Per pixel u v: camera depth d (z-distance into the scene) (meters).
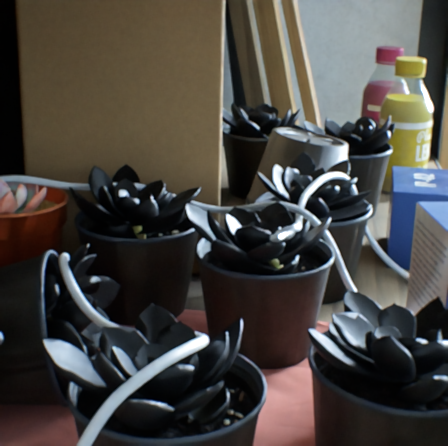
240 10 1.657
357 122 0.939
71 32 0.689
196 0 0.685
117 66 0.699
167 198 0.657
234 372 0.459
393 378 0.425
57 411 0.542
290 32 1.288
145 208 0.638
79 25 0.687
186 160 0.727
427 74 1.173
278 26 1.495
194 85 0.707
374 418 0.418
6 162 0.803
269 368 0.599
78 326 0.515
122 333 0.438
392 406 0.442
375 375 0.439
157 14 0.687
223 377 0.466
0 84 0.776
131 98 0.708
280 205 0.647
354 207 0.717
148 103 0.710
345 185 0.713
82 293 0.541
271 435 0.523
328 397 0.437
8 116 0.802
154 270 0.641
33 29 0.687
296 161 0.749
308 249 0.606
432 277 0.572
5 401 0.522
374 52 1.866
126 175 0.712
